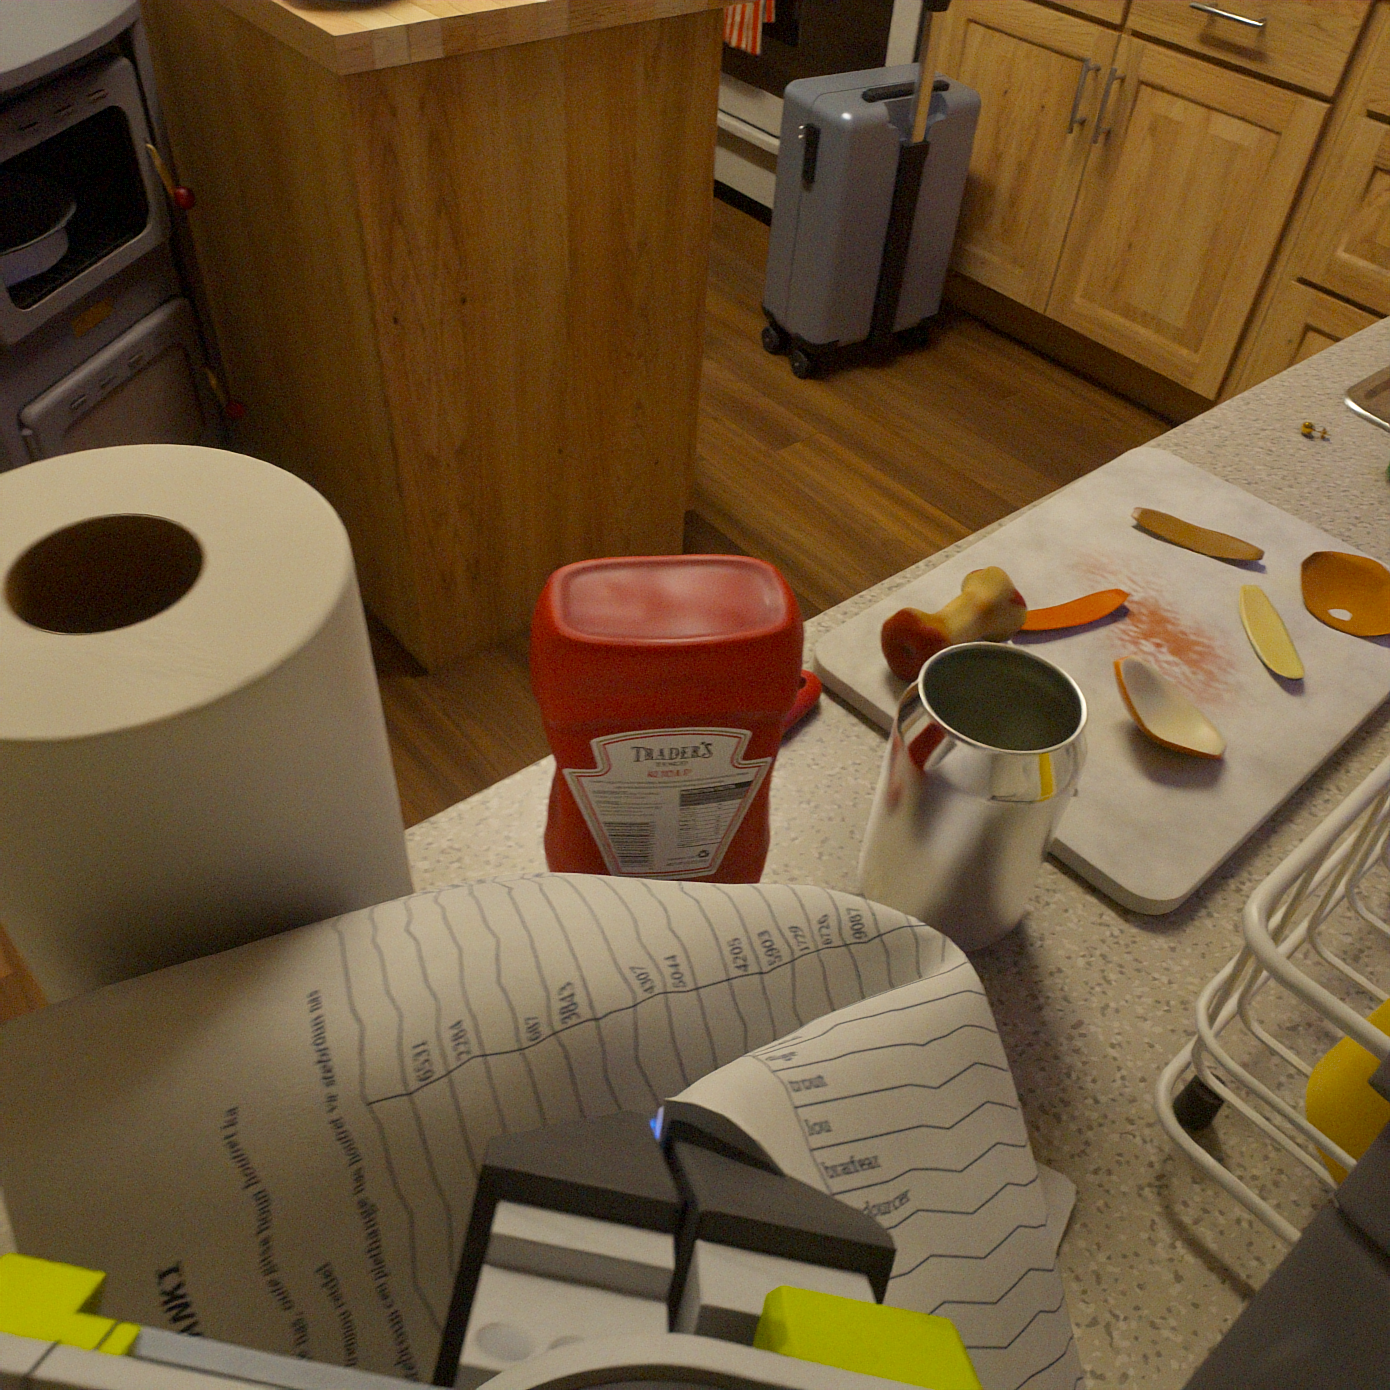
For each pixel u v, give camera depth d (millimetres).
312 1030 233
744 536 2170
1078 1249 384
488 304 1537
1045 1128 413
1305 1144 413
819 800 514
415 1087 229
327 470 1839
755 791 388
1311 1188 401
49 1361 115
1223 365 2288
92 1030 234
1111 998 451
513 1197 150
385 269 1417
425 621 1792
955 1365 127
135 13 1485
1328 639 592
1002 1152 225
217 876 256
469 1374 124
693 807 386
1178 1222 391
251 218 1642
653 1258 145
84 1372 115
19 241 1588
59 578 267
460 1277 151
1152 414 2545
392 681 1853
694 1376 115
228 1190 223
